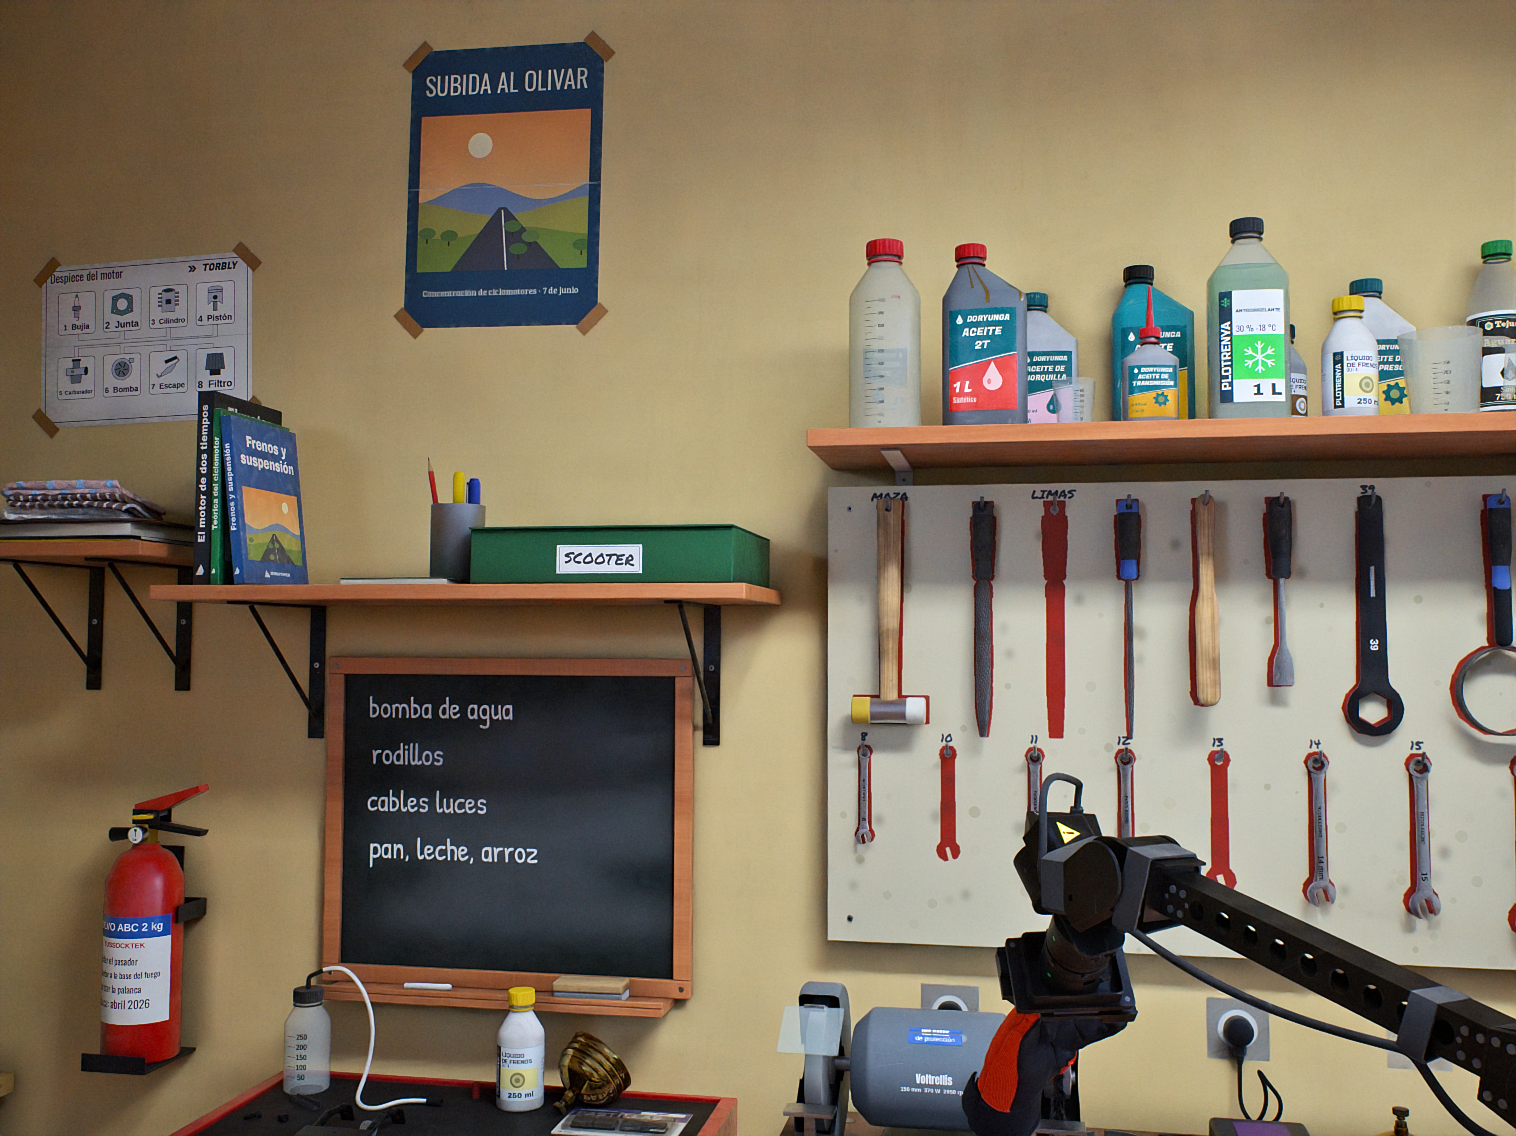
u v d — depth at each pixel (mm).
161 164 2196
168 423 2168
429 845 2043
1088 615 1855
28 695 2187
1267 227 1879
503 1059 1854
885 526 1878
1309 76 1880
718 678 1981
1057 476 1913
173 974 2037
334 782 2067
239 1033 2090
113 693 2160
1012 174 1947
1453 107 1844
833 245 1989
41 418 2209
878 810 1892
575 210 2062
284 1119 1808
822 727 1954
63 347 2209
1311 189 1872
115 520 1903
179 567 2111
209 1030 2100
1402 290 1843
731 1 2037
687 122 2039
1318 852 1770
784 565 1976
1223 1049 1832
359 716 2074
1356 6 1874
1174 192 1905
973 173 1957
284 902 2089
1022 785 1858
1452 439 1653
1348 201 1862
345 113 2142
